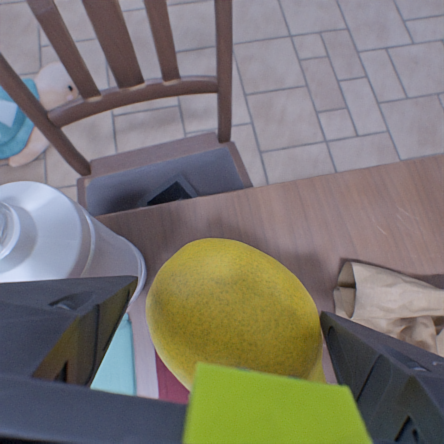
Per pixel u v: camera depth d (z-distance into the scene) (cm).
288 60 135.4
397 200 37.8
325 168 121.4
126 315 32.8
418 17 144.5
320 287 34.7
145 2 43.5
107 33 46.2
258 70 133.5
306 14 143.1
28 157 114.7
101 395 5.5
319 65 135.2
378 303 28.0
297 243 36.0
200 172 68.1
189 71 132.4
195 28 139.0
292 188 37.9
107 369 31.0
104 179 67.9
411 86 133.5
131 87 56.3
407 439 7.9
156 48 50.0
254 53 136.0
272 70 133.7
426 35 141.6
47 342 6.5
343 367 11.7
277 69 133.9
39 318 7.1
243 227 36.4
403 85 133.6
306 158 122.3
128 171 68.9
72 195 115.5
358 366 10.6
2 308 7.1
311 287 34.7
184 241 35.7
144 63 132.9
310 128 126.2
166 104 127.5
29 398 5.2
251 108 128.1
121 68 52.0
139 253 33.3
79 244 18.1
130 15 140.1
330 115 128.2
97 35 46.1
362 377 10.2
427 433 7.2
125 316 32.8
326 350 32.9
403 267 35.6
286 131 125.5
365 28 141.8
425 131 127.4
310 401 5.1
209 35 138.1
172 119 125.6
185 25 139.3
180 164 68.8
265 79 132.2
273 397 5.0
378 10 145.0
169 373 31.8
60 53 46.4
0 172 117.3
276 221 36.7
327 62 135.7
